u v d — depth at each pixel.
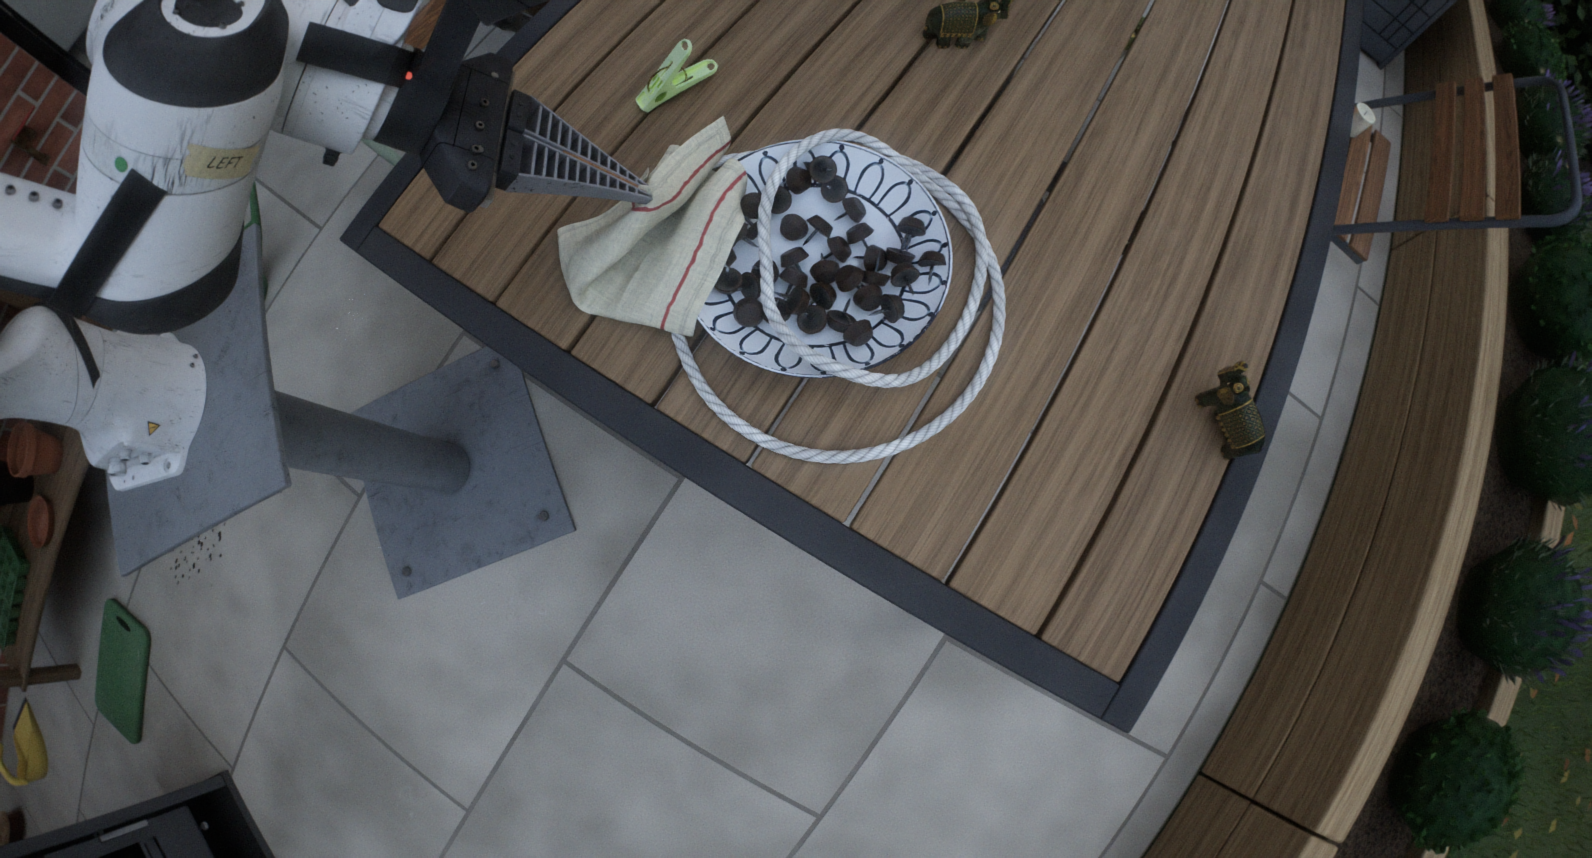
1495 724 0.655
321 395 1.282
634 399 0.524
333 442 0.802
